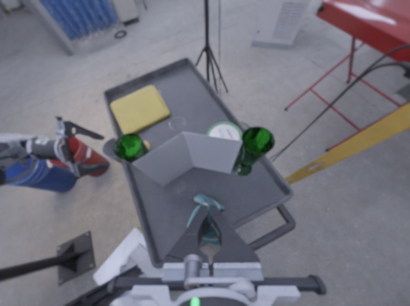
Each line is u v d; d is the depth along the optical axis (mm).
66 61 2253
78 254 1138
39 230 1275
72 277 1101
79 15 2046
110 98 591
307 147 1315
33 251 1212
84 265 1124
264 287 100
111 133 1611
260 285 102
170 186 424
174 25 2332
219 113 507
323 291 97
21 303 1077
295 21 1575
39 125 1775
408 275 920
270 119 1469
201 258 109
